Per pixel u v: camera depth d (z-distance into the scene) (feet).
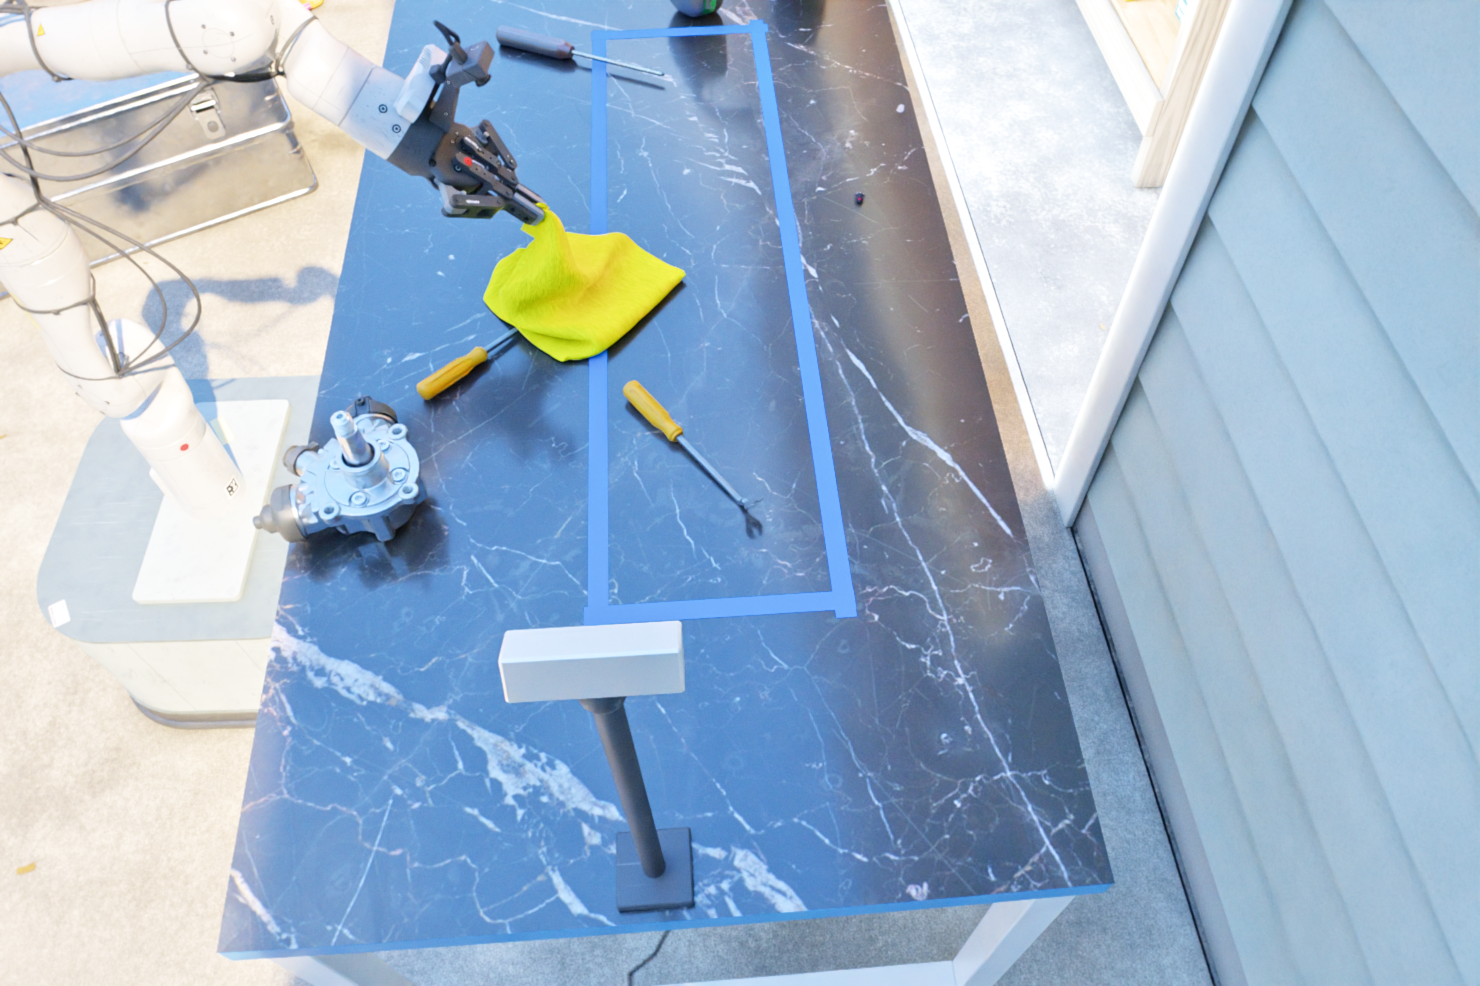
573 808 2.942
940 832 2.894
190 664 5.014
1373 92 3.284
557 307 3.915
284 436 5.432
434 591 3.326
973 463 3.574
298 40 3.281
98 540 5.095
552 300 3.902
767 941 4.991
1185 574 4.875
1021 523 3.441
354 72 3.279
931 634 3.225
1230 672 4.540
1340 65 3.426
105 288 7.429
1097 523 5.848
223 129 7.204
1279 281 3.875
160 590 4.900
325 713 3.103
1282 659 4.098
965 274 7.394
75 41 3.127
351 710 3.108
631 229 4.222
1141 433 5.234
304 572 3.368
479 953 4.972
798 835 2.894
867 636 3.224
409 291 4.048
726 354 3.853
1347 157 3.415
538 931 2.762
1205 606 4.719
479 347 3.816
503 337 3.866
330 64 3.240
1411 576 3.275
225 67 3.151
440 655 3.204
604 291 4.011
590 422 3.687
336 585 3.341
